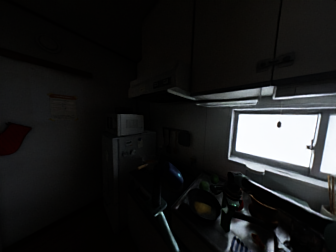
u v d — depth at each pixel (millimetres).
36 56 931
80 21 977
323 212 438
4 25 803
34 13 899
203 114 899
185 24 616
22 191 935
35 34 917
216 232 447
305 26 310
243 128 794
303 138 591
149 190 734
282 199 224
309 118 574
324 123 522
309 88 335
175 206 563
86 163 1293
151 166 938
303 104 512
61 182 1130
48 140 1030
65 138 1125
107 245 972
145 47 933
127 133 1050
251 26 400
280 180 583
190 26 593
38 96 959
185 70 565
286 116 634
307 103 506
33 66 923
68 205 1193
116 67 1473
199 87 568
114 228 1023
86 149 1281
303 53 315
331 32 281
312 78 304
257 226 476
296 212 195
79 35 1135
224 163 793
